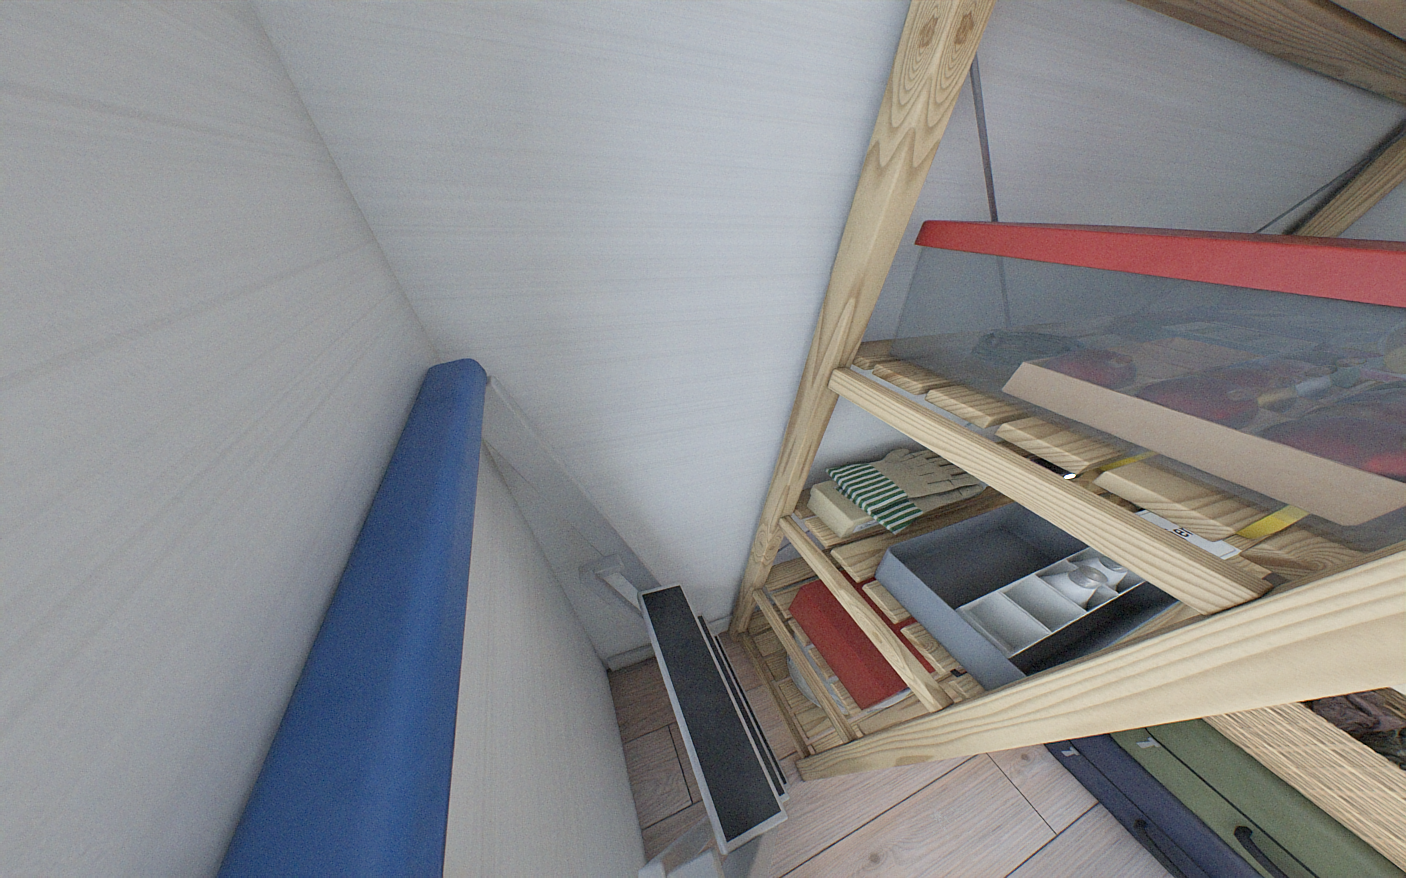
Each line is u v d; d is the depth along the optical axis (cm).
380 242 26.4
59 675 6.3
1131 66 36.8
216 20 15.5
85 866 6.0
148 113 11.1
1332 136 55.3
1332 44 36.8
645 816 84.7
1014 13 30.2
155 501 8.4
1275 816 63.5
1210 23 33.9
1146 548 22.7
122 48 10.8
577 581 68.9
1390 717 64.9
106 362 8.3
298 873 7.1
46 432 7.0
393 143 23.3
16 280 7.2
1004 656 38.6
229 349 11.6
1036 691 30.8
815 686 72.3
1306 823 60.5
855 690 67.8
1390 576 15.5
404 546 13.6
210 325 11.1
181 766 7.6
